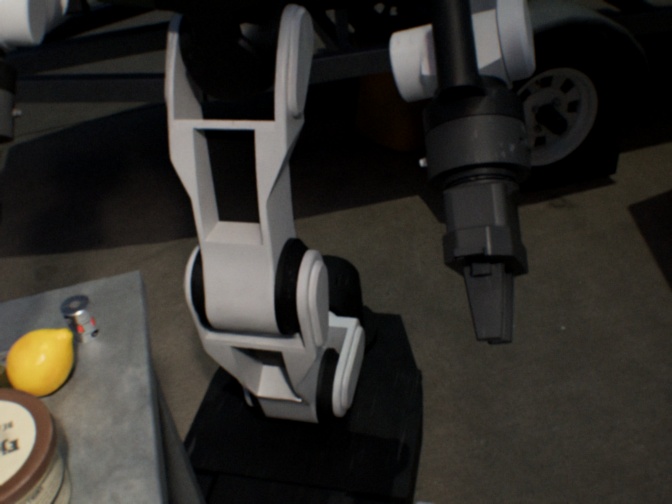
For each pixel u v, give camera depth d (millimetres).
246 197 940
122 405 610
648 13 2175
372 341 1505
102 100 2019
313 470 1275
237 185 933
